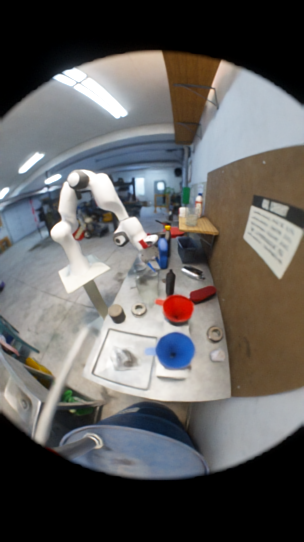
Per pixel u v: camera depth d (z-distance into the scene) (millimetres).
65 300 1648
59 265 2496
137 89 439
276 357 145
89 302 1659
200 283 732
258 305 277
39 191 3795
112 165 5222
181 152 3614
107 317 544
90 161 3578
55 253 3051
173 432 183
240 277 410
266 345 195
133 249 2996
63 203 488
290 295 162
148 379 319
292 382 65
